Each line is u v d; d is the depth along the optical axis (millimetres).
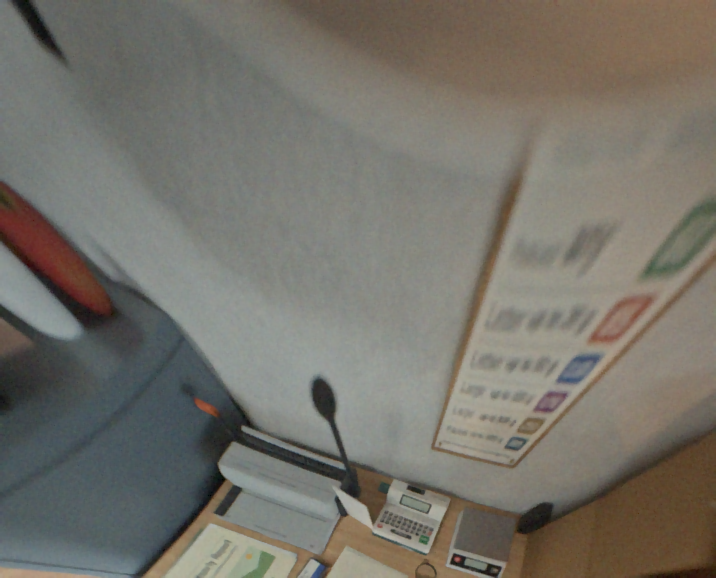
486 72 97
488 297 282
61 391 409
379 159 263
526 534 532
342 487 480
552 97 97
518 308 282
